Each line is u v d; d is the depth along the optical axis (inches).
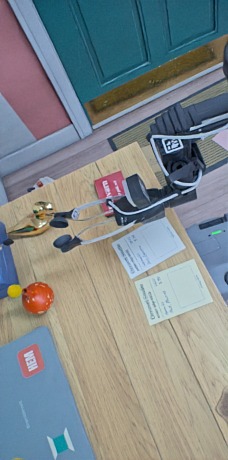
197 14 63.68
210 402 28.98
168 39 66.35
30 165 77.91
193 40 68.29
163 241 34.53
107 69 66.45
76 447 29.14
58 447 29.39
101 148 75.75
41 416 30.55
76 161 75.87
